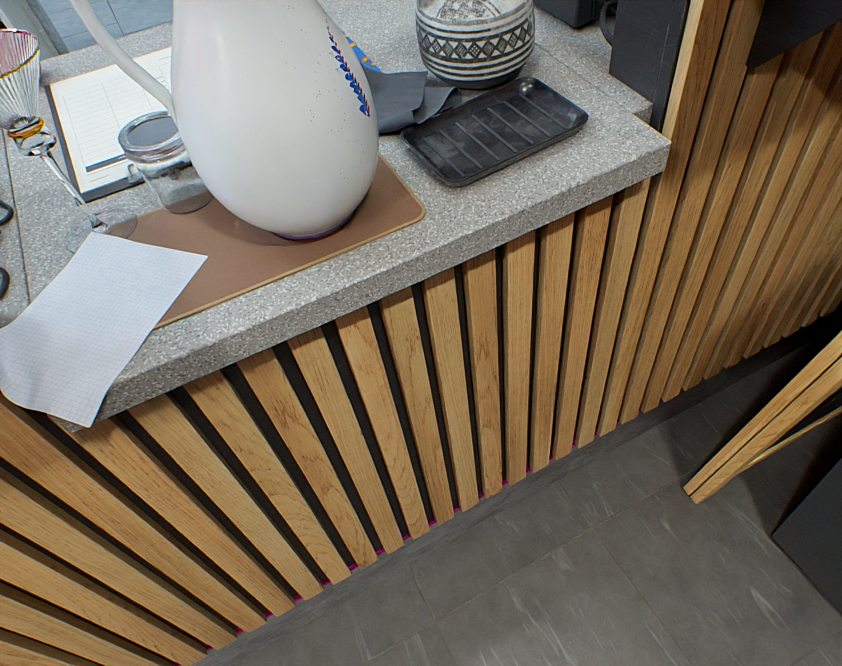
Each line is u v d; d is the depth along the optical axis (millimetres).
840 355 852
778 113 832
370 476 979
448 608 1299
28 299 644
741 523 1354
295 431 803
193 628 1043
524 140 728
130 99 866
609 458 1474
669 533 1354
